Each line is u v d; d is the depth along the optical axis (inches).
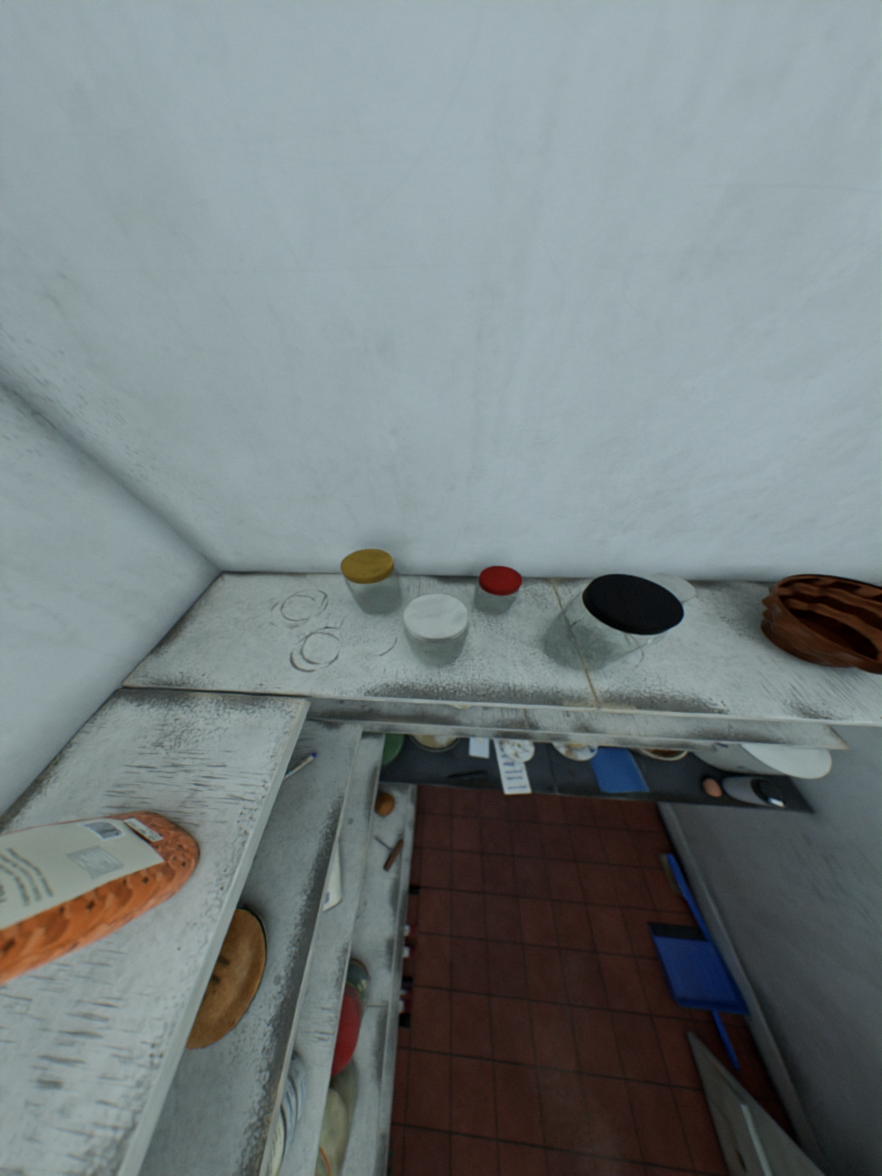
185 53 4.82
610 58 4.67
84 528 11.82
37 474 10.42
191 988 7.11
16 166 5.88
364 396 9.30
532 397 9.05
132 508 13.60
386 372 8.68
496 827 56.44
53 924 5.39
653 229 6.11
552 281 6.85
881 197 5.63
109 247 6.78
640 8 4.35
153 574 14.69
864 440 9.61
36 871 5.90
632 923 47.07
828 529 13.06
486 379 8.69
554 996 42.33
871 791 29.80
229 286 7.24
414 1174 33.88
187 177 5.88
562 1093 37.07
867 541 13.57
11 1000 7.06
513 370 8.45
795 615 14.50
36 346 8.61
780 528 13.18
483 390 8.95
